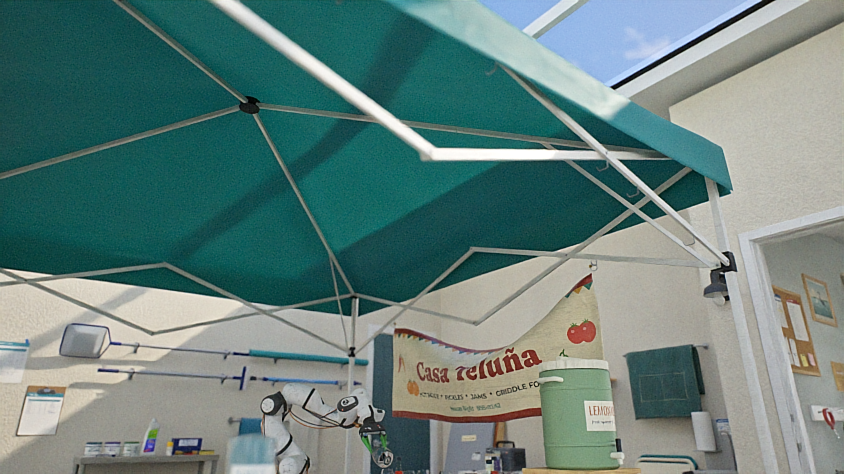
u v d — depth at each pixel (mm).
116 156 2855
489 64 1814
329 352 5240
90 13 1812
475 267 3405
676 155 1962
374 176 3028
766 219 3049
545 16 3212
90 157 2826
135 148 2835
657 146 1886
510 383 2804
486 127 2466
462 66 1854
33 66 2024
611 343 4357
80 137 2666
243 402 4621
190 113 2708
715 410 3617
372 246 3662
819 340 3791
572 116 2186
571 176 2630
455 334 5941
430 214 3218
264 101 2753
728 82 3399
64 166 2845
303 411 4917
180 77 2385
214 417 4448
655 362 3921
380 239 3553
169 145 2866
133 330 4271
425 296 6163
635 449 4008
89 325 3965
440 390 3232
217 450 4391
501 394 2852
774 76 3179
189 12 1778
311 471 4709
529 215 3007
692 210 3412
